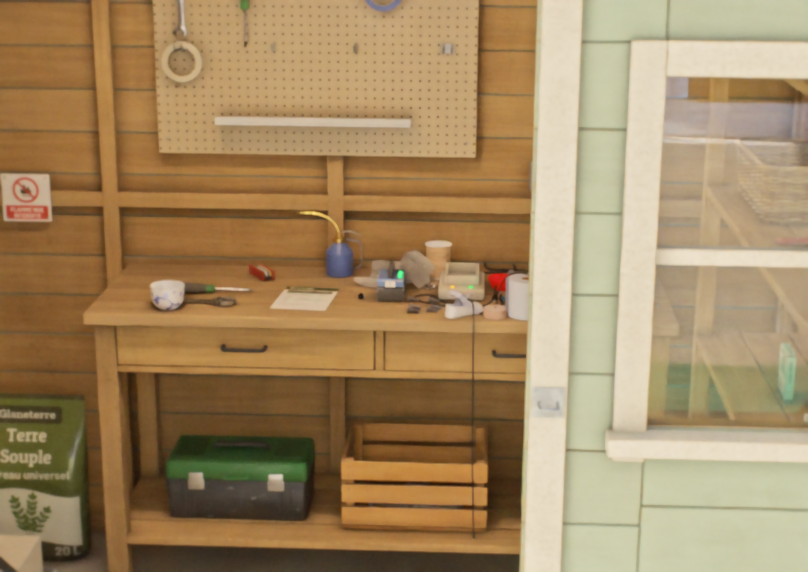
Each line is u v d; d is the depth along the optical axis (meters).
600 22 1.997
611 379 2.144
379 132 4.042
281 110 4.036
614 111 2.031
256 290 3.941
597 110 2.032
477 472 3.914
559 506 2.193
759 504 2.191
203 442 4.120
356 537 3.939
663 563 2.225
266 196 4.134
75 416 4.176
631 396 2.137
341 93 4.015
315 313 3.737
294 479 3.995
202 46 3.995
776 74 1.994
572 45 1.995
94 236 4.225
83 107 4.118
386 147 4.053
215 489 4.015
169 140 4.075
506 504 4.154
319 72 4.001
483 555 4.319
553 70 2.006
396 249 4.196
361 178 4.142
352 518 3.970
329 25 3.963
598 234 2.083
